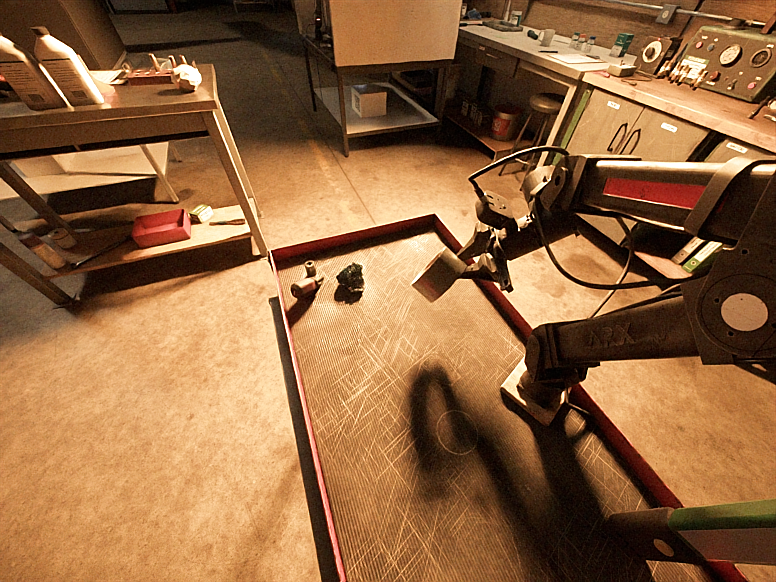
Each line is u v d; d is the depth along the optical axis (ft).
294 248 2.295
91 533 3.338
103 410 4.203
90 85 3.657
